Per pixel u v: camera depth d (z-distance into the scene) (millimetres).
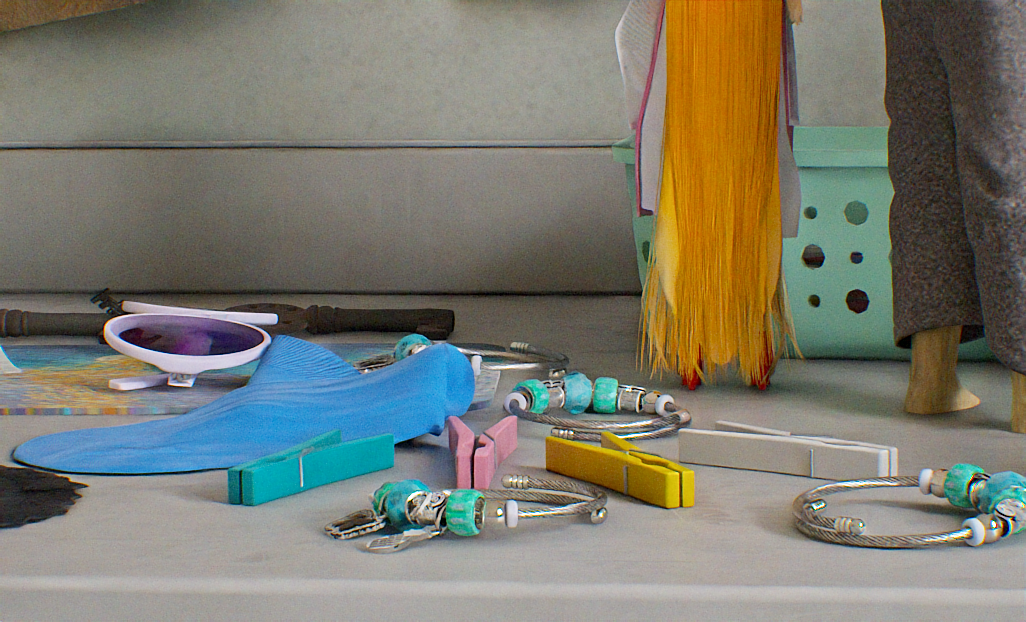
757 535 794
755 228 1032
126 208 1370
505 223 1350
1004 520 780
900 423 978
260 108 1372
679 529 803
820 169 1106
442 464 909
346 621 742
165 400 1029
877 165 1098
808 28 1337
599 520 809
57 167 1371
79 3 1325
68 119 1384
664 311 1042
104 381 1077
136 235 1371
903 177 985
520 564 759
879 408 1010
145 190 1368
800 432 962
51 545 790
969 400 1009
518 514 787
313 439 894
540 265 1350
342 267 1361
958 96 944
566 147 1358
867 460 865
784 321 1040
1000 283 941
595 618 734
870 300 1115
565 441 885
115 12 1374
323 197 1358
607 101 1353
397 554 774
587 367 1117
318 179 1357
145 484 880
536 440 952
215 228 1366
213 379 1079
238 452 919
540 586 736
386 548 774
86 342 1205
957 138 951
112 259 1374
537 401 986
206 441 935
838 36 1336
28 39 1381
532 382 989
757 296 1036
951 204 975
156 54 1375
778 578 739
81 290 1378
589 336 1207
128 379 1049
